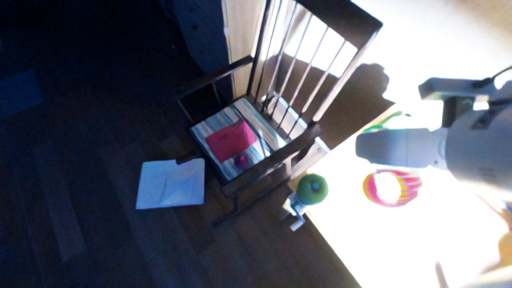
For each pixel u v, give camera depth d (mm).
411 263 666
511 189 193
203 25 1303
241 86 1506
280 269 1290
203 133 1167
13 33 2156
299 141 940
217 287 1241
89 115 1744
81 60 2014
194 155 1511
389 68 902
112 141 1644
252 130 1184
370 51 934
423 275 652
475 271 660
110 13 2337
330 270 1294
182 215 1414
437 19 687
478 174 214
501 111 208
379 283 640
